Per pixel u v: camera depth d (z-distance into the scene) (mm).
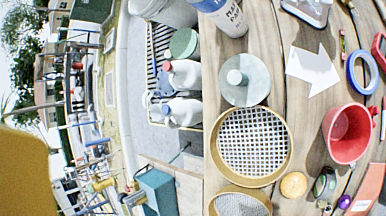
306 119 239
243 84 235
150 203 721
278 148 277
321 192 171
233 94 274
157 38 1008
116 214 4334
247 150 336
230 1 184
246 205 335
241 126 339
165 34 952
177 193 822
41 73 2070
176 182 804
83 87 3345
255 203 328
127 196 688
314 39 197
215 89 370
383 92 84
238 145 350
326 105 205
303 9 176
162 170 874
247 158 337
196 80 647
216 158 357
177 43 720
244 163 343
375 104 109
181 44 705
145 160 980
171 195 786
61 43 2955
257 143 318
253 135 312
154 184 712
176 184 797
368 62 106
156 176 798
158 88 1011
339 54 163
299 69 234
